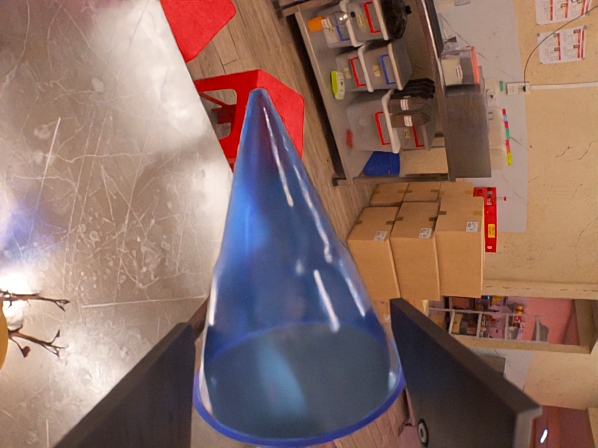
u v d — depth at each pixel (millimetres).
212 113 1394
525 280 2972
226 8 811
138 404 65
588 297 2596
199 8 734
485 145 1692
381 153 2650
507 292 3040
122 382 66
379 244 2384
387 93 2043
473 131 1680
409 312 95
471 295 2384
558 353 3268
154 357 80
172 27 673
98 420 50
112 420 54
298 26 1944
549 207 2453
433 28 1494
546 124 2103
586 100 1850
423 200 2660
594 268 2509
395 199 2794
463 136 1725
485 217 2465
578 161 2116
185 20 703
